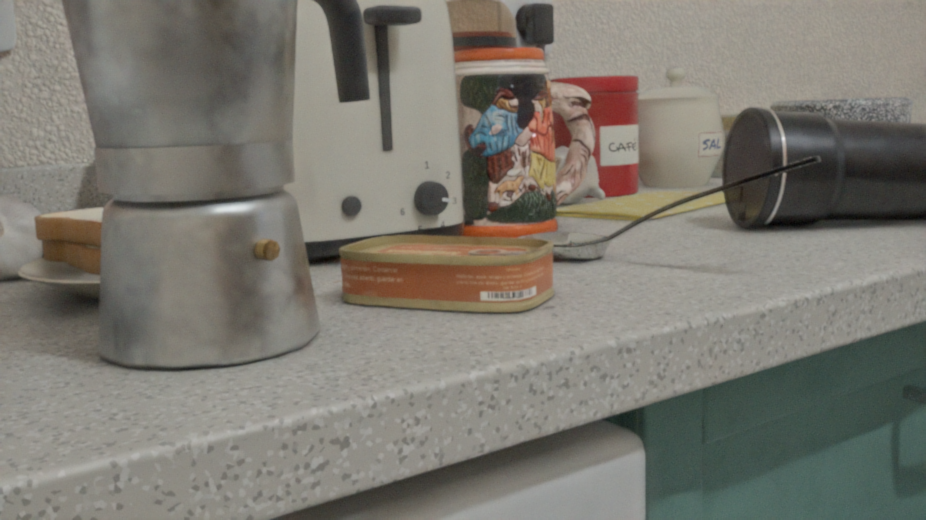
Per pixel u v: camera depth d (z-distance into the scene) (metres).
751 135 0.690
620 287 0.498
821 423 0.571
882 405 0.611
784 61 1.448
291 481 0.308
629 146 0.974
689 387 0.423
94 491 0.270
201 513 0.291
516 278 0.440
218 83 0.352
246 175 0.365
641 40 1.261
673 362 0.414
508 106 0.674
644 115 1.051
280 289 0.378
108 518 0.274
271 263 0.375
